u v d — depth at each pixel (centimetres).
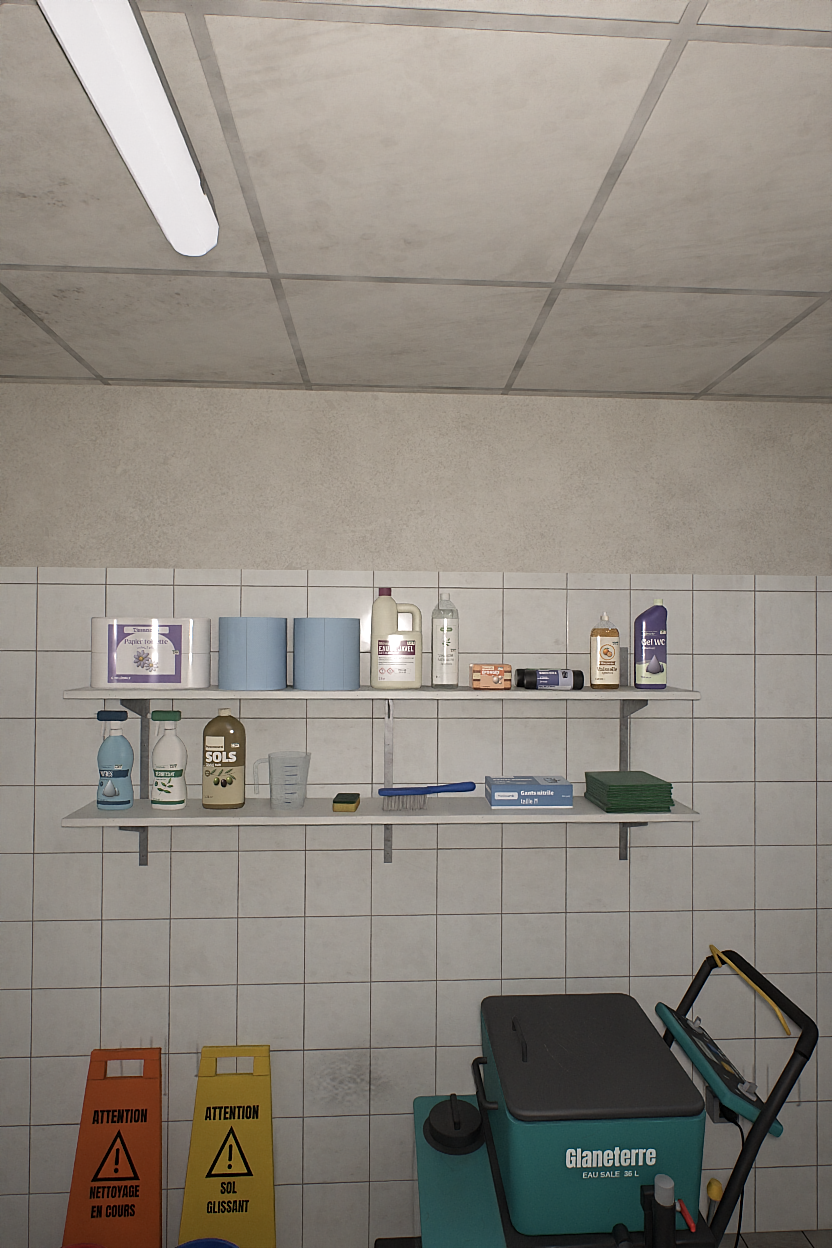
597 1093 141.4
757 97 92.8
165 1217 199.0
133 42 77.0
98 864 199.3
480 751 205.7
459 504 206.5
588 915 206.8
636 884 207.7
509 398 207.8
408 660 190.5
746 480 211.4
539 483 207.9
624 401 209.7
